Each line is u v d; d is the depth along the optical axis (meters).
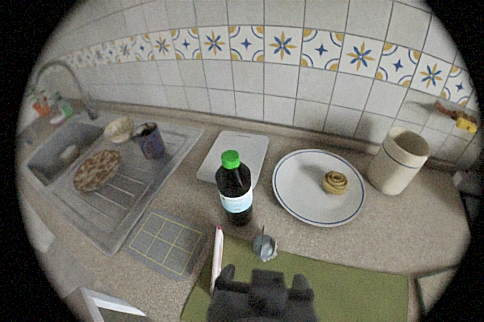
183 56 0.563
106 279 0.327
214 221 0.436
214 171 0.522
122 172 0.559
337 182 0.462
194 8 0.446
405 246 0.355
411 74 0.377
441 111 0.370
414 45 0.329
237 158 0.295
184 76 0.618
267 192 0.489
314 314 0.132
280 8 0.390
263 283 0.146
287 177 0.509
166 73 0.631
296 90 0.531
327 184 0.457
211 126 0.703
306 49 0.441
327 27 0.387
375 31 0.350
